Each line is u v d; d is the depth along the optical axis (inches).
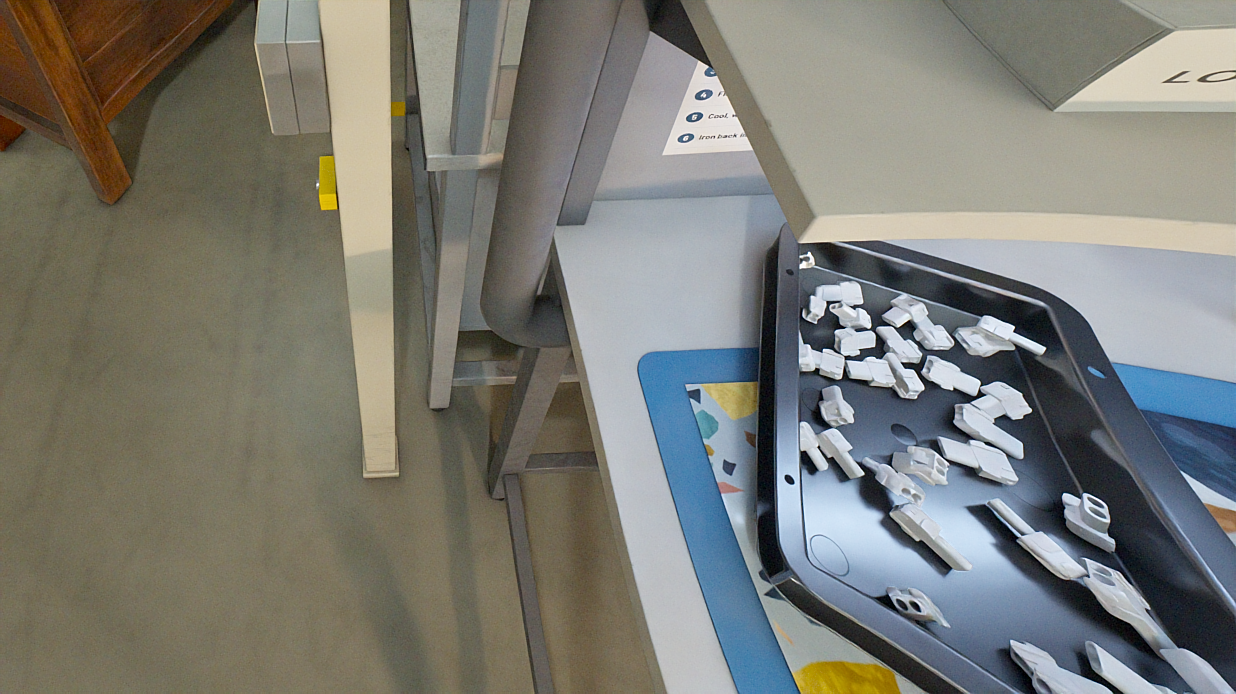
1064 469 24.04
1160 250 29.55
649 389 25.91
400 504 55.14
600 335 27.34
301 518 54.73
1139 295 28.39
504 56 37.09
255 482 56.45
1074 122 13.86
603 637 49.78
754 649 21.42
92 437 59.03
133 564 53.17
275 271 68.19
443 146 33.37
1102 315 27.83
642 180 29.29
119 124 80.78
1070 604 22.22
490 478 54.49
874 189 12.97
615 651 49.36
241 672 49.14
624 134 27.13
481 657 49.19
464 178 36.35
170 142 78.84
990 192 12.89
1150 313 28.00
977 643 21.48
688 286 28.53
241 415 59.79
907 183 13.03
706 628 21.67
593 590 51.34
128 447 58.44
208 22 77.11
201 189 74.61
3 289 67.98
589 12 18.09
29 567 53.42
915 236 13.14
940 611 21.72
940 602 21.83
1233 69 13.26
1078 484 23.82
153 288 67.52
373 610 50.90
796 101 14.35
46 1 57.24
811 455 23.35
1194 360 27.13
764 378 25.40
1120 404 23.72
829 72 14.83
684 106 26.03
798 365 24.08
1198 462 25.17
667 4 21.09
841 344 25.57
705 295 28.26
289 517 54.80
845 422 23.87
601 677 48.63
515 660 49.08
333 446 57.99
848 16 15.88
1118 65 13.17
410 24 39.12
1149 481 22.62
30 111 69.10
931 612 21.02
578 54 19.14
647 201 31.13
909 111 14.10
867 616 20.12
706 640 21.52
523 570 46.56
